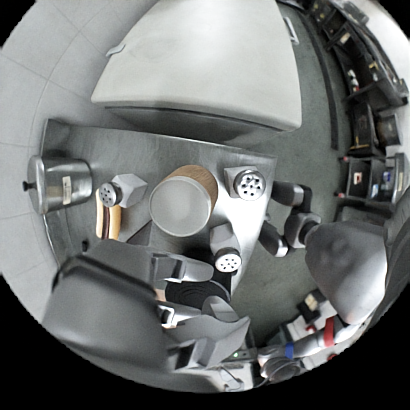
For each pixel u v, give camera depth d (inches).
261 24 10.23
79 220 10.10
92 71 11.37
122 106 13.27
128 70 10.44
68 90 8.80
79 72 9.26
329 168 41.95
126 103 11.45
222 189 9.74
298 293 39.24
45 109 6.32
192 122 15.81
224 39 10.23
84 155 10.28
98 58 11.17
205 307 2.13
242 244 9.52
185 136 26.24
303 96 43.38
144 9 12.66
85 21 4.94
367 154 28.97
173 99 10.27
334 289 3.54
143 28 10.76
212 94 10.01
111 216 8.34
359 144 33.21
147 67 10.35
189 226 5.48
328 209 41.25
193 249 9.64
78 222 10.10
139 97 10.36
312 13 35.78
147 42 10.55
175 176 6.08
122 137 10.15
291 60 9.93
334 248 6.23
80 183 8.40
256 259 41.75
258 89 9.91
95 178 10.14
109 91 10.42
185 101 10.29
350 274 3.05
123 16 9.97
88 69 10.49
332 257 5.90
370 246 2.83
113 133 10.20
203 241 9.64
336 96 42.74
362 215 23.86
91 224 10.02
